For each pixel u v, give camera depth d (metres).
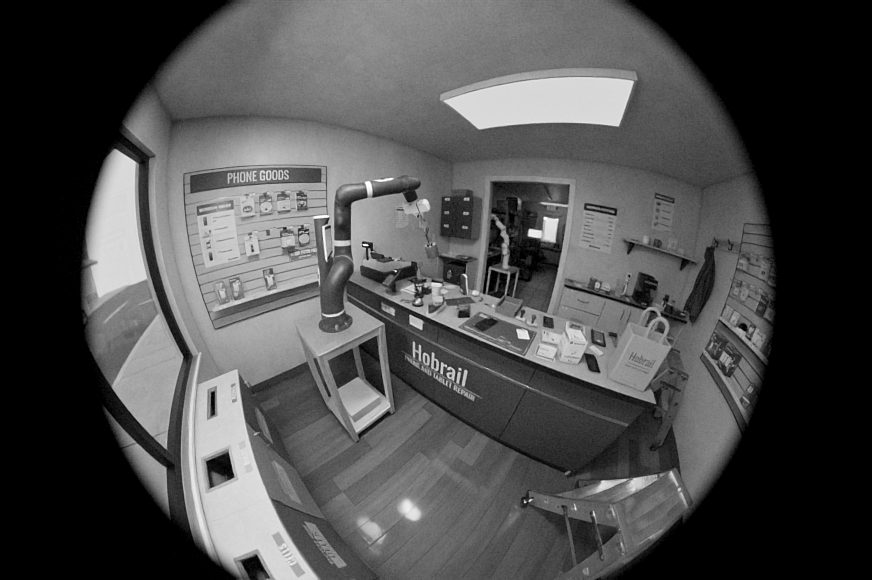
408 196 1.153
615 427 0.540
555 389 0.754
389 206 2.098
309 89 0.714
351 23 0.306
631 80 0.276
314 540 0.254
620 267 1.640
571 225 1.933
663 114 0.339
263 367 1.342
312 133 1.187
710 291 0.606
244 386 0.762
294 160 1.172
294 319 1.549
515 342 0.912
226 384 0.644
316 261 1.595
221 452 0.330
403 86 0.856
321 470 0.836
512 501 0.688
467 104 0.995
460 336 1.025
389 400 1.292
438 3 0.242
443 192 2.776
